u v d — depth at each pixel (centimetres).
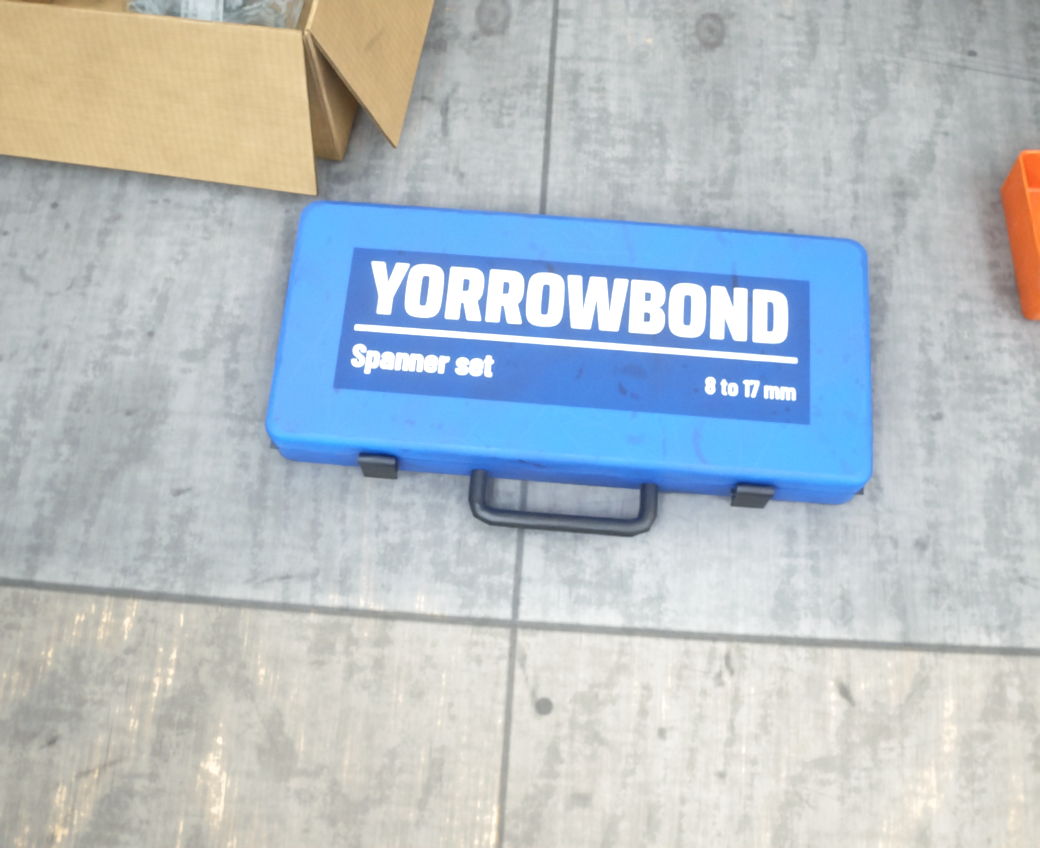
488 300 84.5
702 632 81.5
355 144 95.8
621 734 79.2
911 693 79.6
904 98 96.2
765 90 96.7
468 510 85.0
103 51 83.9
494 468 83.0
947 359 88.1
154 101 86.7
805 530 83.8
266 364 89.3
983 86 96.6
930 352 88.3
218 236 93.2
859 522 83.9
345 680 81.0
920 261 91.0
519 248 85.9
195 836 77.5
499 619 82.2
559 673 80.8
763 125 95.6
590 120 96.1
